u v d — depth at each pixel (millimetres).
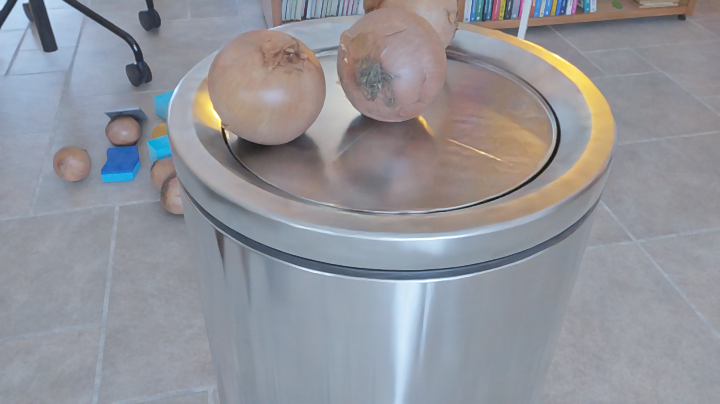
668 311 1110
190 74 462
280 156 410
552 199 350
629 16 2106
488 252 339
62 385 967
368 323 363
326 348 383
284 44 382
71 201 1326
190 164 371
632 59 1926
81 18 2101
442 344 377
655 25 2142
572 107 445
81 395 954
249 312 398
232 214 353
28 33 1996
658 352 1038
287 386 421
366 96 414
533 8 2015
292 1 1941
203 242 401
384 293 348
